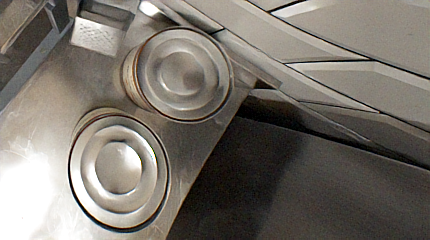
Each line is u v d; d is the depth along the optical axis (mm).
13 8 447
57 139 557
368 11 317
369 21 326
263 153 526
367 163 425
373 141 544
